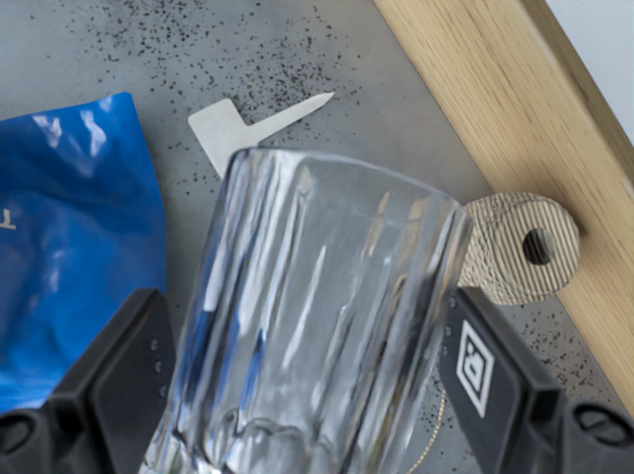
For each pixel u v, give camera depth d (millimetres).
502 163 264
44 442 59
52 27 244
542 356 289
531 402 69
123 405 78
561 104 199
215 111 256
